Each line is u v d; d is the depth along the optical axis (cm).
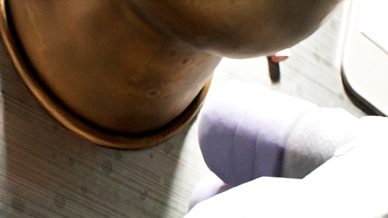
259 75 35.6
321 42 37.9
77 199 29.8
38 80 29.4
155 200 31.4
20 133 29.3
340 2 22.7
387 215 5.0
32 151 29.4
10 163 28.8
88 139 30.1
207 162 12.3
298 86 36.5
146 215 31.1
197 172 32.7
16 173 28.9
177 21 22.1
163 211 31.5
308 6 21.5
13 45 29.3
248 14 21.2
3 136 28.9
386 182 5.2
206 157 12.2
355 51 38.3
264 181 5.4
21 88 29.7
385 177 5.2
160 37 25.6
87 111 29.5
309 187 5.3
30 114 29.7
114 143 30.4
